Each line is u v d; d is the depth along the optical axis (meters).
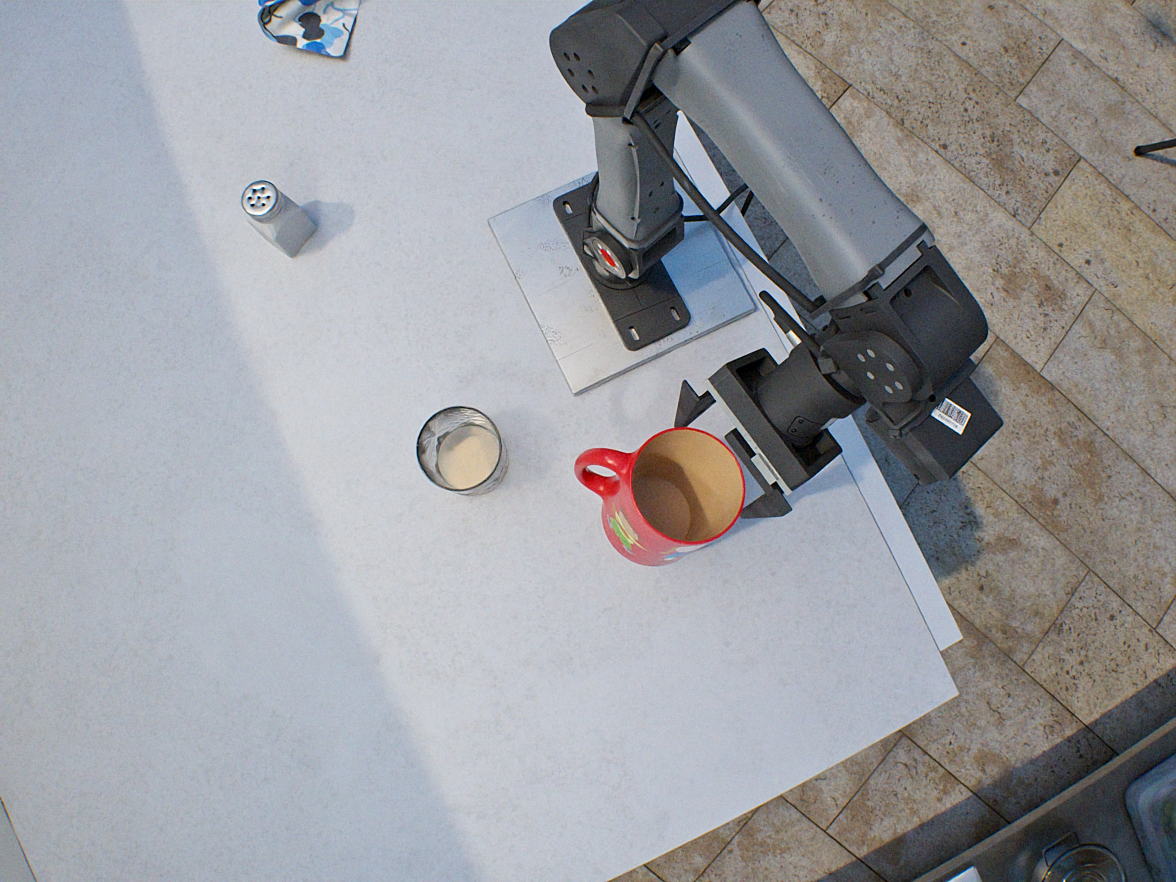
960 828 1.503
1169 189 1.727
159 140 0.877
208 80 0.889
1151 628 1.567
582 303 0.836
